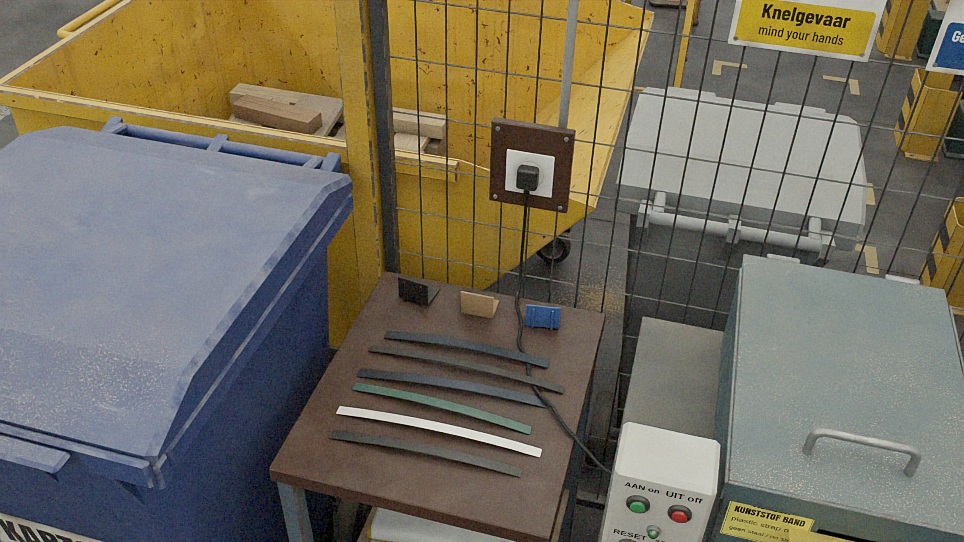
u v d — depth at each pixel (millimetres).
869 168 3512
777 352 1203
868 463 1055
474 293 1538
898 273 2981
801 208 1696
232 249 1269
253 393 1355
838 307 1281
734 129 1865
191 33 2553
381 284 1626
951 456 1066
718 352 1470
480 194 1728
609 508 1075
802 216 1692
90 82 2163
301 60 2828
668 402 1379
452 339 1496
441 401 1385
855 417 1113
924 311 1279
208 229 1306
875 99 3985
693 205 1742
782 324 1249
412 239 1846
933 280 2837
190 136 1617
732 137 1838
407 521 1644
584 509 2197
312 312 1534
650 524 1067
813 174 1736
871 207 3293
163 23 2411
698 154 1781
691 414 1360
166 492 1176
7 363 1101
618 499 1054
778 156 1783
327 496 1895
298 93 2742
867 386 1156
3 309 1155
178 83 2536
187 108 2606
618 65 2319
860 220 1672
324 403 1392
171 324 1141
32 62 1978
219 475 1298
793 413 1116
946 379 1170
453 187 1735
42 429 1052
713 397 1389
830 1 1214
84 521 1279
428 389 1422
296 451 1315
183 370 1077
